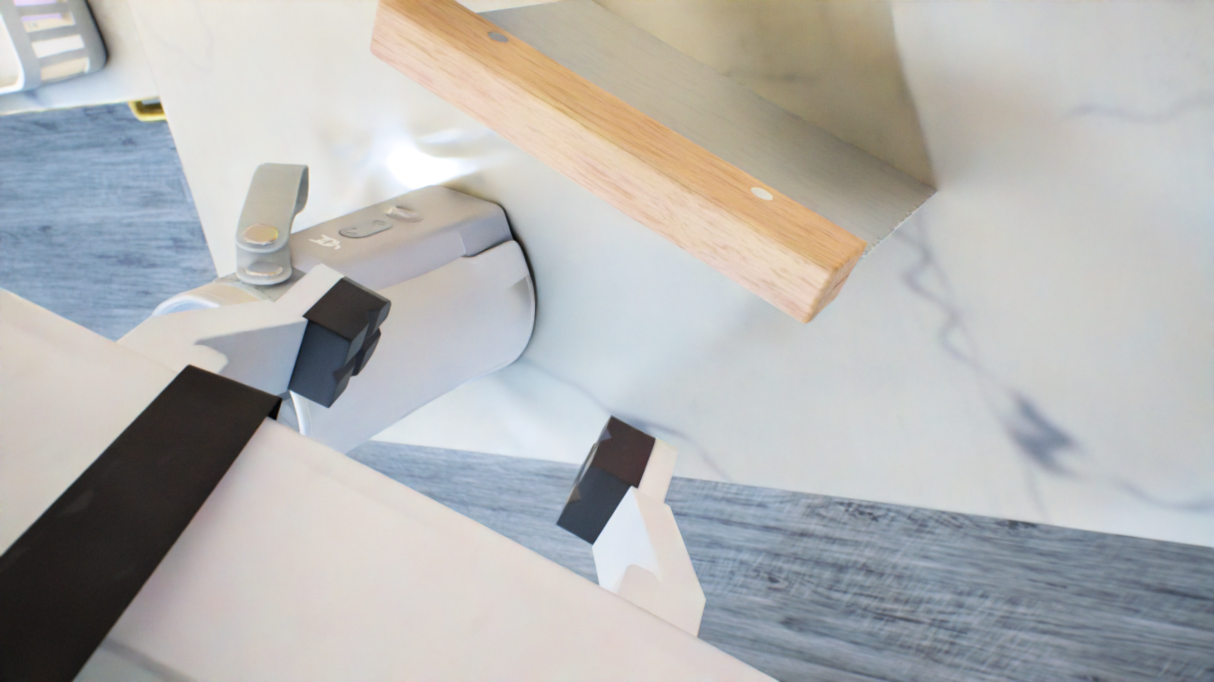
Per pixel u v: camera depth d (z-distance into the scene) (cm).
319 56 46.1
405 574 13.0
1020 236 33.1
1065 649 136.6
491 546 14.0
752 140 32.0
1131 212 31.3
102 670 11.1
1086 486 34.9
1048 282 33.2
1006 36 31.3
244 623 11.8
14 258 237.5
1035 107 31.6
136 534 11.3
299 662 11.7
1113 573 129.6
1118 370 33.1
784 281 25.1
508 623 13.1
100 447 12.7
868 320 36.8
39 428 12.6
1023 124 31.9
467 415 49.6
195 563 12.1
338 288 18.0
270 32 47.1
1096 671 135.6
